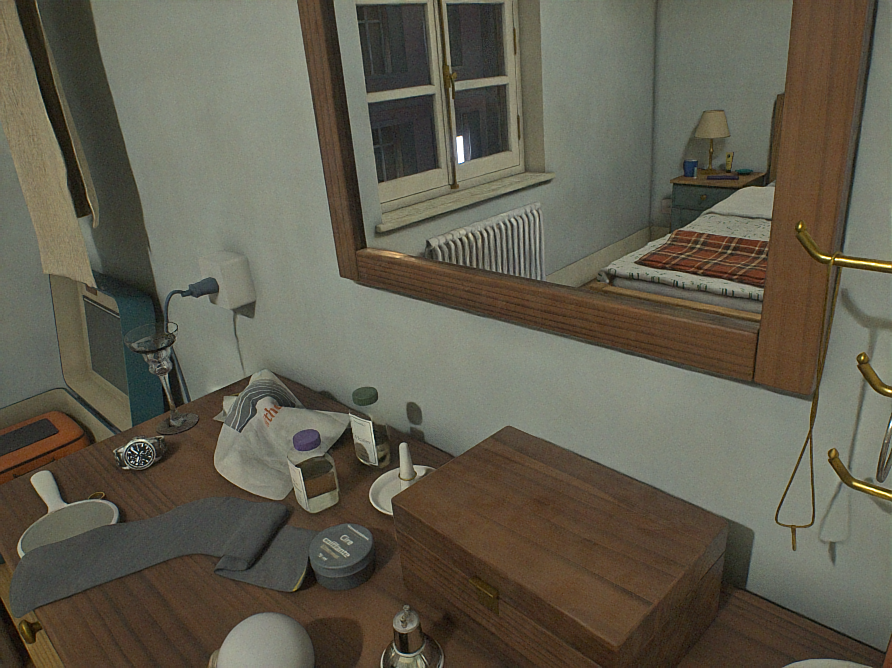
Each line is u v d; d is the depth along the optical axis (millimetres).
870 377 369
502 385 768
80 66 1351
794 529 439
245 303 1128
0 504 833
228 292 1099
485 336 759
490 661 553
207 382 1456
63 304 1812
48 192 1302
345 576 636
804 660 505
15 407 1777
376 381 959
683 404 602
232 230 1114
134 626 622
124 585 676
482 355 775
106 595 664
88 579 686
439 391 859
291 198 948
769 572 598
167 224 1306
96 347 1802
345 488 804
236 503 791
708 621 558
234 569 679
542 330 694
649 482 662
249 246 1091
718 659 532
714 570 534
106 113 1336
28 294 1813
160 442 893
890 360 463
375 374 954
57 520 775
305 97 841
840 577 549
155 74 1118
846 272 464
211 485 835
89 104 1387
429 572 592
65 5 1299
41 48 1201
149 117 1195
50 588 676
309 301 1014
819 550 554
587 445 706
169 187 1238
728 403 568
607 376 653
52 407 1848
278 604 635
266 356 1192
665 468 642
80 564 705
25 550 726
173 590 664
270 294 1097
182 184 1192
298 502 770
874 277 452
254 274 1113
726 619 569
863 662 513
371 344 934
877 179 430
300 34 804
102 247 1661
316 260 959
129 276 1587
